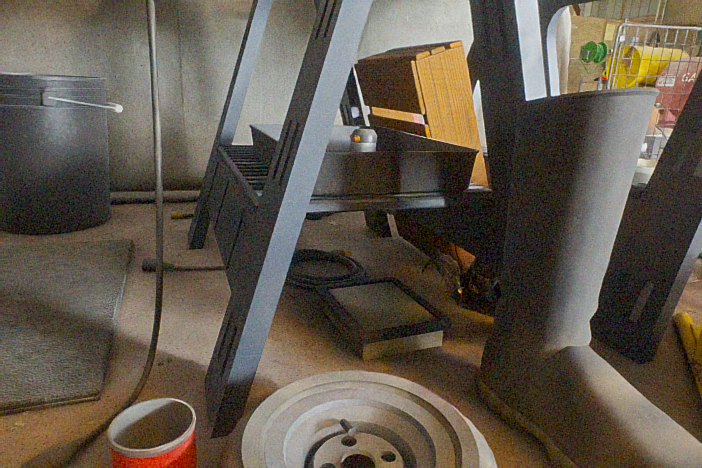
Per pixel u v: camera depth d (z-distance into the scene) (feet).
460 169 2.307
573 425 1.677
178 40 5.015
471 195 2.362
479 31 2.024
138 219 4.478
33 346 2.283
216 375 1.963
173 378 2.167
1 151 3.687
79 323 2.506
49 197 3.860
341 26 1.593
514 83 1.928
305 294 3.077
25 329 2.427
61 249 3.515
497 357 1.995
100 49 4.828
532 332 1.823
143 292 2.998
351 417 1.654
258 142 2.883
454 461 1.414
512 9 1.800
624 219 2.705
